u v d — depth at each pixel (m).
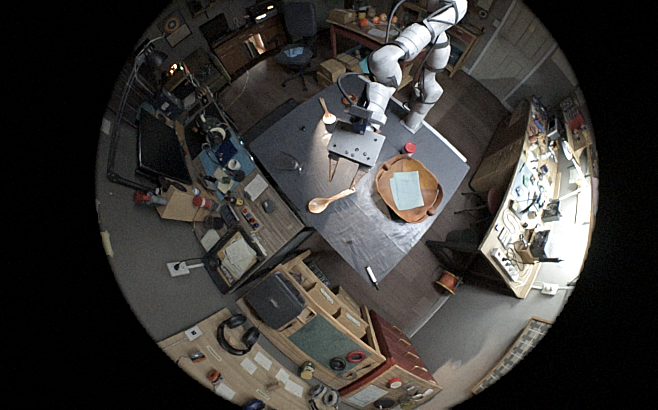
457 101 2.052
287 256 1.333
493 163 1.329
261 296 0.600
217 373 0.206
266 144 0.894
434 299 1.301
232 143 0.950
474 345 0.587
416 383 0.459
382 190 0.783
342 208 0.793
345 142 0.358
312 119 0.945
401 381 0.456
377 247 0.739
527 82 1.480
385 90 0.341
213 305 0.536
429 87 0.628
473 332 0.690
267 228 0.807
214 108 1.060
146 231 0.442
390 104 0.989
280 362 0.521
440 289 1.331
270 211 0.810
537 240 0.591
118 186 0.355
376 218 0.780
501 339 0.464
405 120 0.924
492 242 0.726
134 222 0.389
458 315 0.943
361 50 1.922
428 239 1.489
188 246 0.673
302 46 1.694
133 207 0.420
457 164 0.872
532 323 0.344
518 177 0.846
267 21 1.749
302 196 0.807
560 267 0.428
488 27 1.379
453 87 2.148
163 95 0.806
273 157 0.869
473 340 0.630
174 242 0.590
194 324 0.362
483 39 1.606
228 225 0.780
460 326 0.830
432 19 0.260
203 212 0.759
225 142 0.946
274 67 2.220
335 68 1.675
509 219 0.763
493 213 1.084
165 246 0.514
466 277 1.196
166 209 0.517
